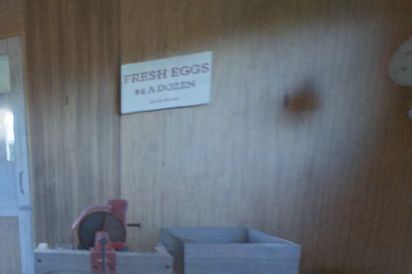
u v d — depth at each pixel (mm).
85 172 1324
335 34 986
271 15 1029
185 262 977
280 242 954
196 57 1094
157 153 1219
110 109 1245
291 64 1035
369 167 1019
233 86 1099
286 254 895
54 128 1333
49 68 1294
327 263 1104
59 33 1256
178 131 1181
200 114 1147
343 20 974
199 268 969
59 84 1292
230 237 1155
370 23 956
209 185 1180
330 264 1102
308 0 992
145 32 1156
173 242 1076
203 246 954
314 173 1069
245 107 1098
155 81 1149
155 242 1284
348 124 1016
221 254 944
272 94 1067
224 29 1077
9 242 1517
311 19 998
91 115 1274
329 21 985
